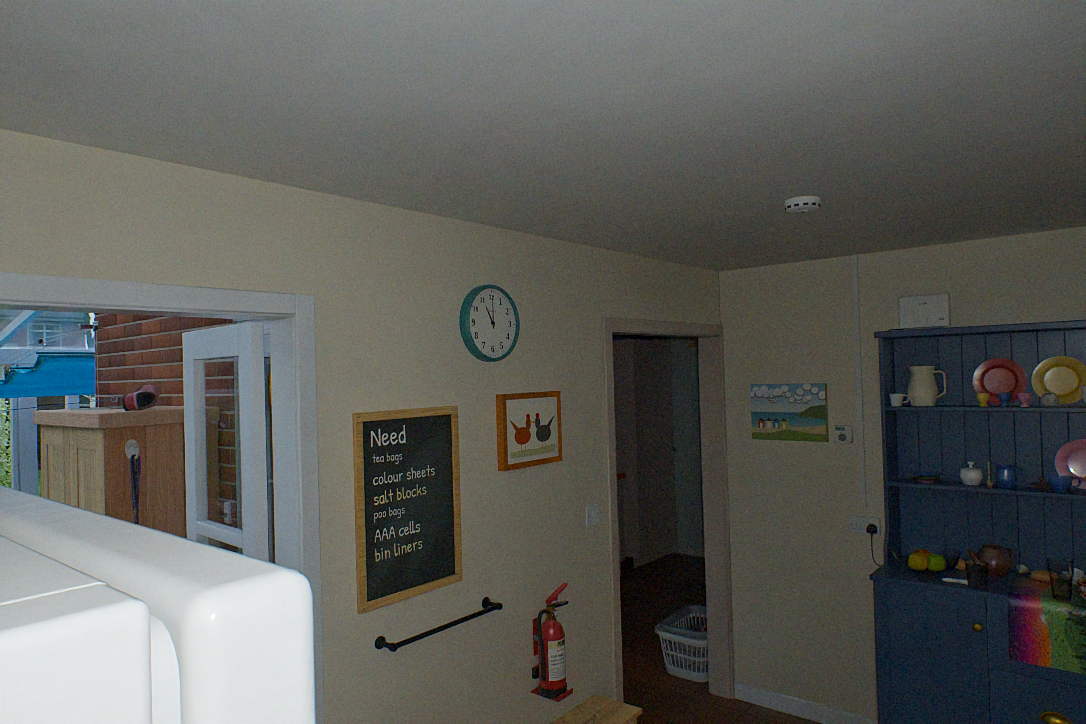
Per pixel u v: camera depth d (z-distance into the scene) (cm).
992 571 301.3
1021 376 307.5
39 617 22.2
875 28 116.3
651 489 683.4
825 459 366.5
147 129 152.6
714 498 402.9
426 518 233.3
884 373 329.4
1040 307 307.5
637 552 664.4
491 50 120.2
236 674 26.0
